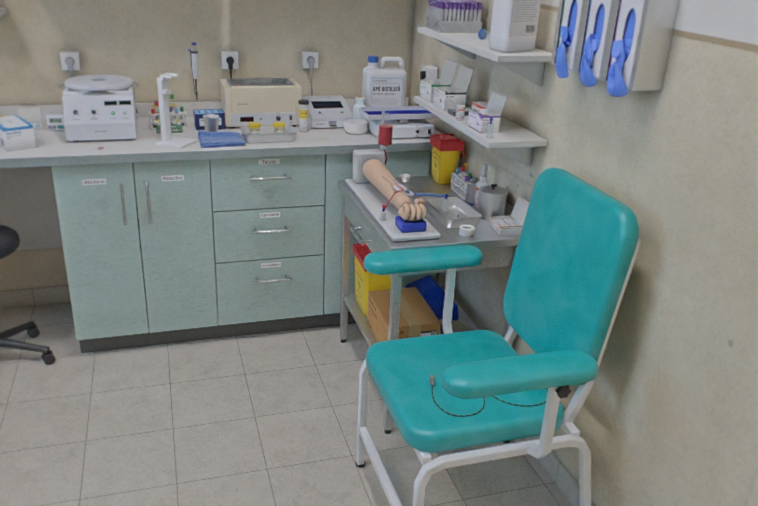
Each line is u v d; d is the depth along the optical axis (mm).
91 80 2895
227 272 3055
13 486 2342
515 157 2431
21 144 2692
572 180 2026
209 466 2467
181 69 3231
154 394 2835
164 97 2789
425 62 3341
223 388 2891
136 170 2777
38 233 3308
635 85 1775
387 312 2714
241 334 3272
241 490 2367
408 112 3129
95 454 2500
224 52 3212
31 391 2821
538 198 2166
